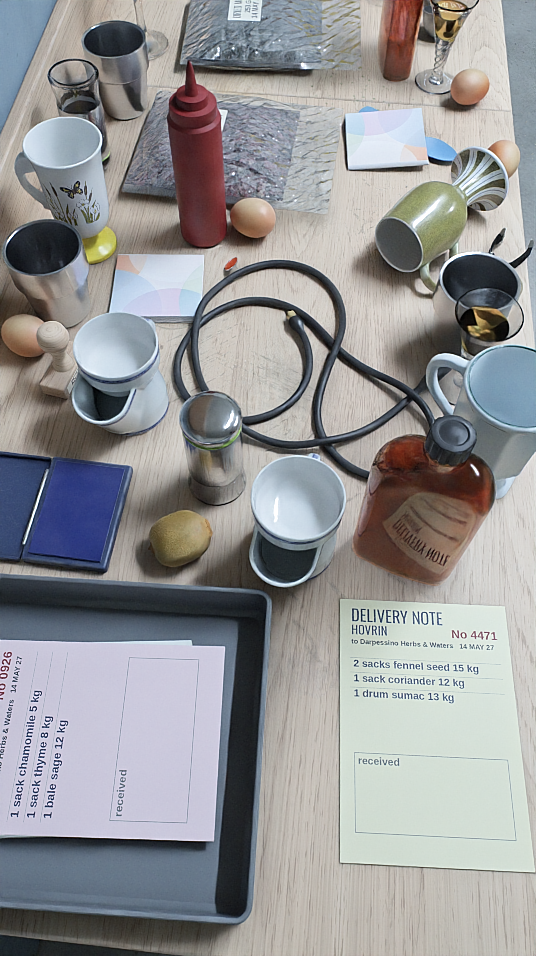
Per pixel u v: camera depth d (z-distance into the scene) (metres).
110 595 0.636
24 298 0.827
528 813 0.575
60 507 0.685
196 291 0.824
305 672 0.627
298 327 0.794
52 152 0.783
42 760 0.574
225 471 0.651
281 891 0.548
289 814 0.573
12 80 0.859
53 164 0.793
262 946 0.531
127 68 0.908
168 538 0.640
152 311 0.807
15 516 0.693
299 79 1.024
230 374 0.778
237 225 0.852
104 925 0.536
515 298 0.710
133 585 0.611
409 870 0.555
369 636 0.640
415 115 0.958
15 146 0.829
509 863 0.556
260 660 0.626
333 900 0.545
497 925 0.538
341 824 0.569
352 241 0.874
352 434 0.728
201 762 0.575
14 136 0.826
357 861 0.556
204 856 0.555
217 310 0.809
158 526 0.650
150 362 0.664
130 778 0.569
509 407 0.681
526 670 0.629
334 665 0.630
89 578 0.666
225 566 0.673
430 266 0.855
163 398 0.730
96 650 0.617
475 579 0.668
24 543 0.672
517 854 0.559
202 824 0.553
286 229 0.882
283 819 0.571
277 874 0.553
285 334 0.805
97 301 0.825
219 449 0.615
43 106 0.900
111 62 0.897
